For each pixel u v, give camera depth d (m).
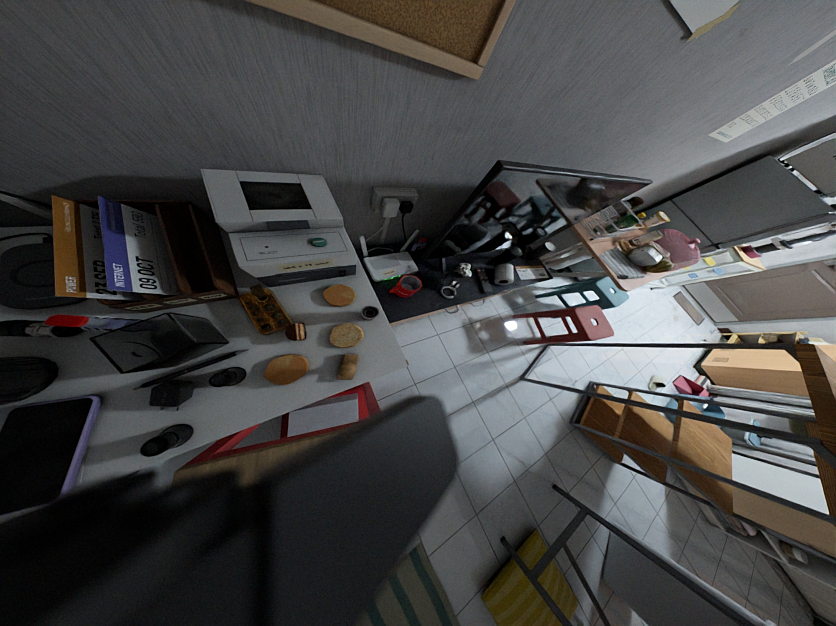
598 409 1.376
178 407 0.281
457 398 1.148
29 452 0.227
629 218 0.888
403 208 0.515
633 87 0.408
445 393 1.136
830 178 0.910
